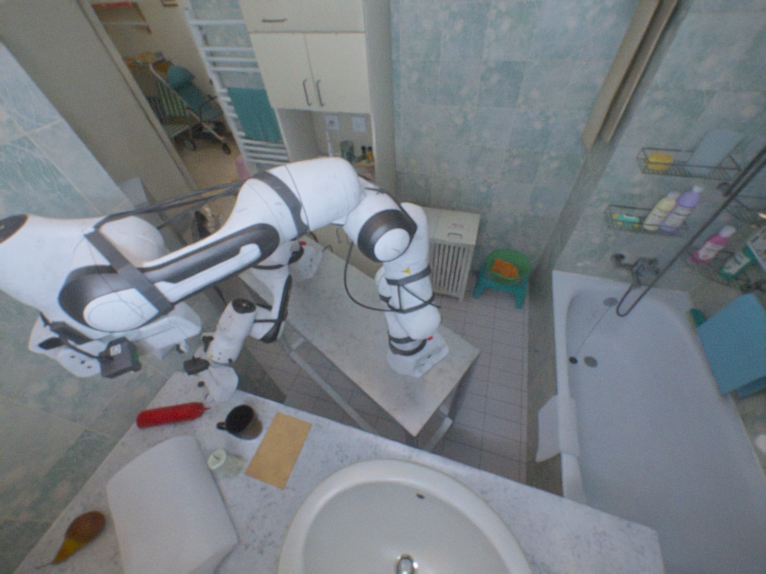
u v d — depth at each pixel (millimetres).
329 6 1212
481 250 2328
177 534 691
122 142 2236
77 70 1932
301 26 1291
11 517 733
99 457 898
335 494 814
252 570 732
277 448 899
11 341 671
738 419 1254
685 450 1389
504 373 1935
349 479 830
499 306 2273
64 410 791
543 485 1327
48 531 806
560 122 1568
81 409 828
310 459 878
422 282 743
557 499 785
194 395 1025
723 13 941
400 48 1544
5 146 609
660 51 1082
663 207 1295
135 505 735
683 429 1425
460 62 1510
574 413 1300
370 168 1926
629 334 1838
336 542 821
